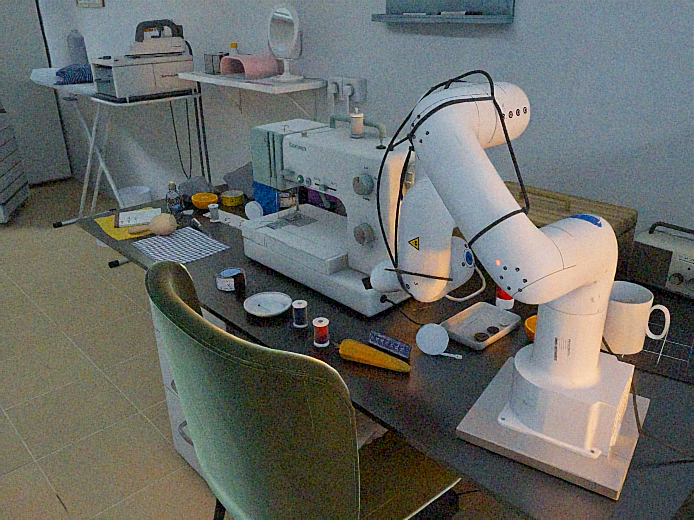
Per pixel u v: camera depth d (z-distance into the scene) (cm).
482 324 106.1
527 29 156.5
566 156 158.7
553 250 62.6
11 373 221.9
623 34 139.5
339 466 81.4
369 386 90.2
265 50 240.8
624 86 142.7
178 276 106.9
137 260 135.5
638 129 143.2
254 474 88.1
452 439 79.1
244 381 78.4
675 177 140.1
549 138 160.8
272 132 121.4
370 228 107.1
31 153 434.5
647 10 134.4
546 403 74.3
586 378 74.5
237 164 281.4
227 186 187.7
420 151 69.3
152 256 136.9
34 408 202.5
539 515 67.4
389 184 101.5
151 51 251.9
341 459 80.8
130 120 355.9
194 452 166.4
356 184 104.0
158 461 178.2
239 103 264.6
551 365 74.6
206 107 287.3
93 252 327.5
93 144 318.7
